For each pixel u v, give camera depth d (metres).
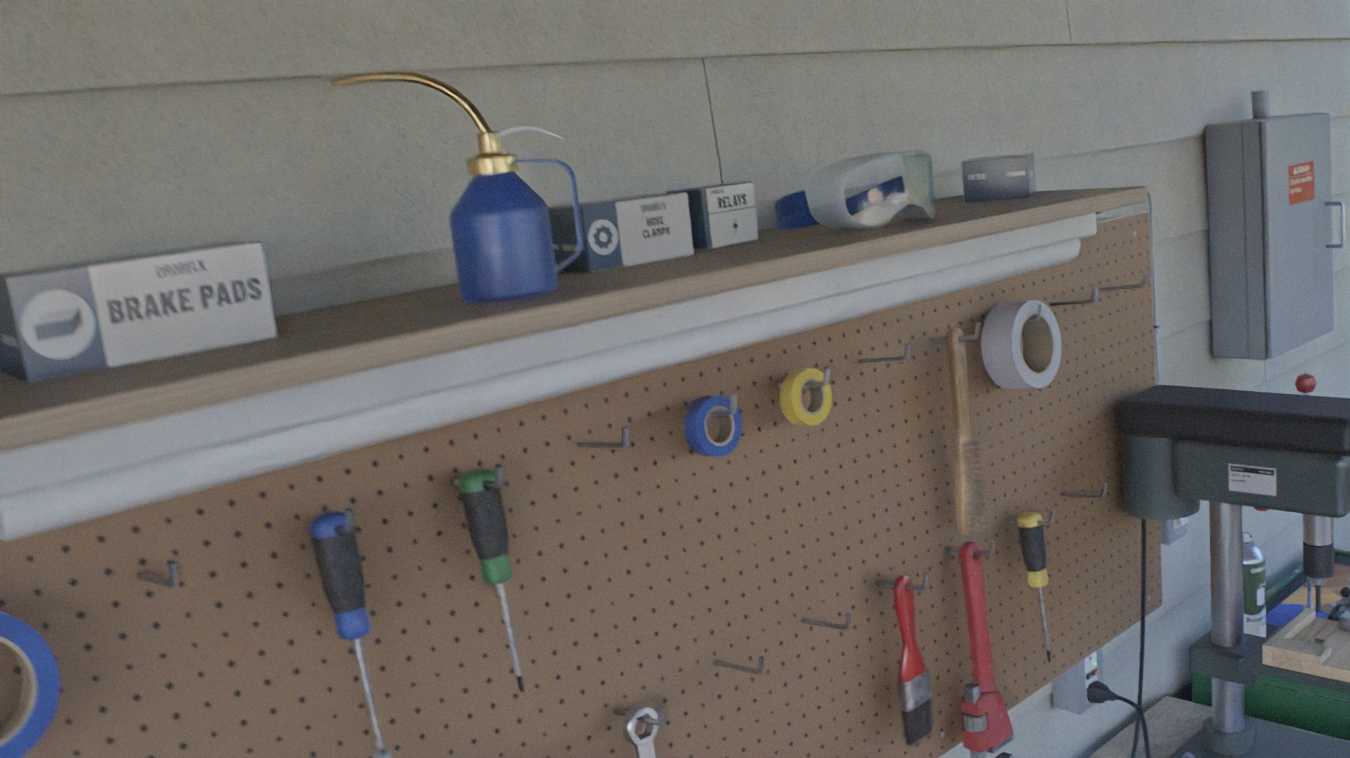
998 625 1.756
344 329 0.907
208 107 1.012
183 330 0.861
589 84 1.278
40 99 0.924
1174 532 2.133
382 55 1.107
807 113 1.500
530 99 1.229
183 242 0.999
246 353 0.832
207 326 0.872
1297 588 2.463
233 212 1.028
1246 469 1.764
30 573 0.884
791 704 1.465
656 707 1.318
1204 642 1.912
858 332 1.500
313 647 1.043
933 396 1.612
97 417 0.708
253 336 0.894
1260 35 2.344
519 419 1.172
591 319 0.951
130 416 0.721
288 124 1.060
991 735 1.653
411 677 1.110
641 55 1.310
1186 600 2.310
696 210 1.250
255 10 1.026
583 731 1.251
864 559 1.539
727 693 1.390
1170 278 2.165
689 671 1.347
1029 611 1.810
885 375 1.541
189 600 0.967
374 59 1.101
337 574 0.996
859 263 1.199
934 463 1.624
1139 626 2.166
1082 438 1.878
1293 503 1.725
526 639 1.195
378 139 1.118
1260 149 2.143
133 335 0.840
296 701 1.035
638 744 1.245
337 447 0.868
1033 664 1.829
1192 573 2.300
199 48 0.995
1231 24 2.258
